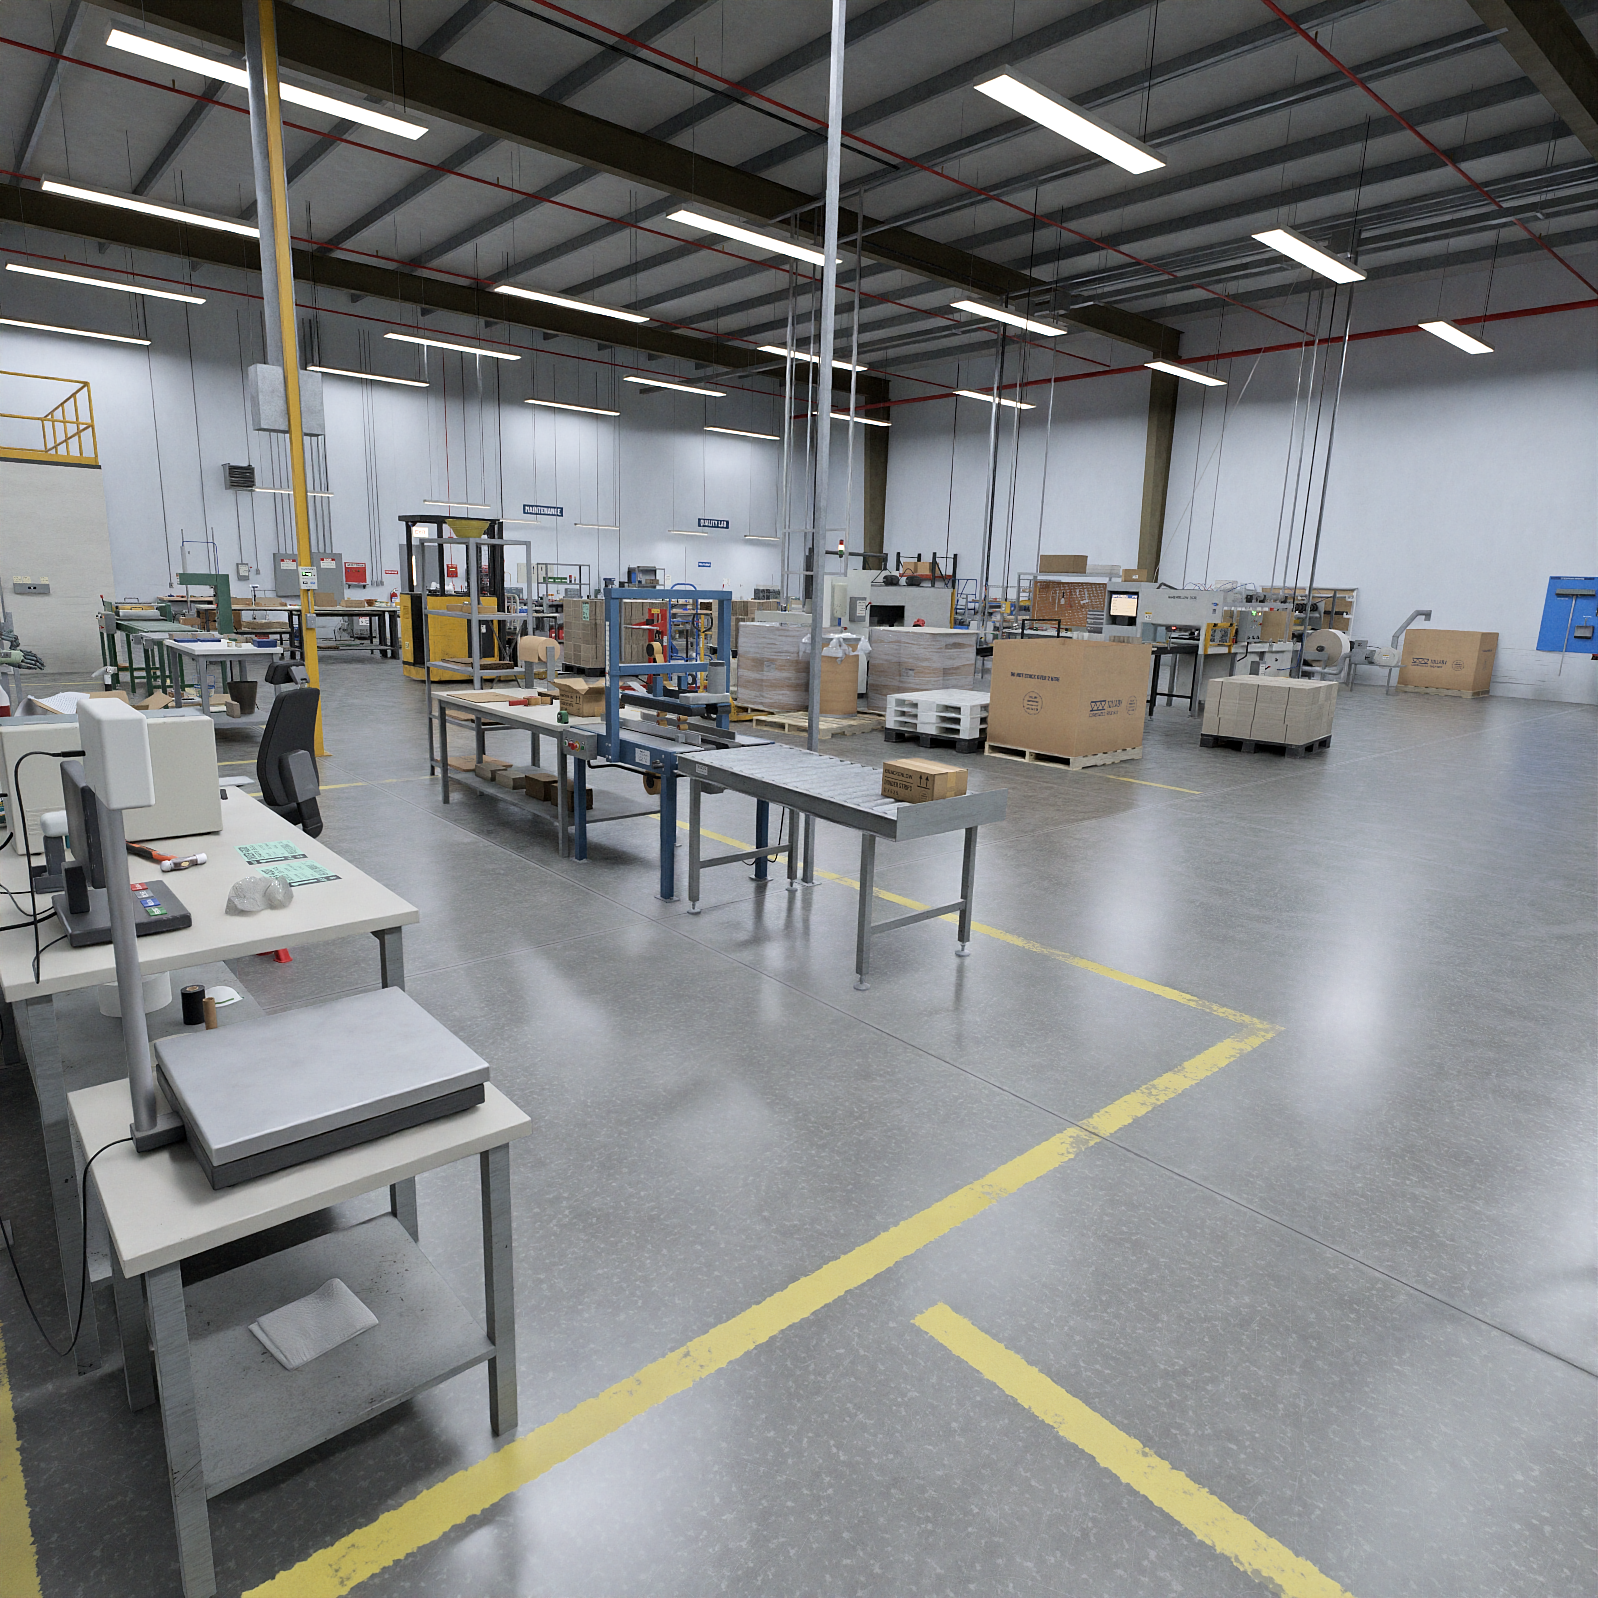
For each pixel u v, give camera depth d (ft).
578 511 85.711
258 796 23.473
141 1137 5.426
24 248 59.477
